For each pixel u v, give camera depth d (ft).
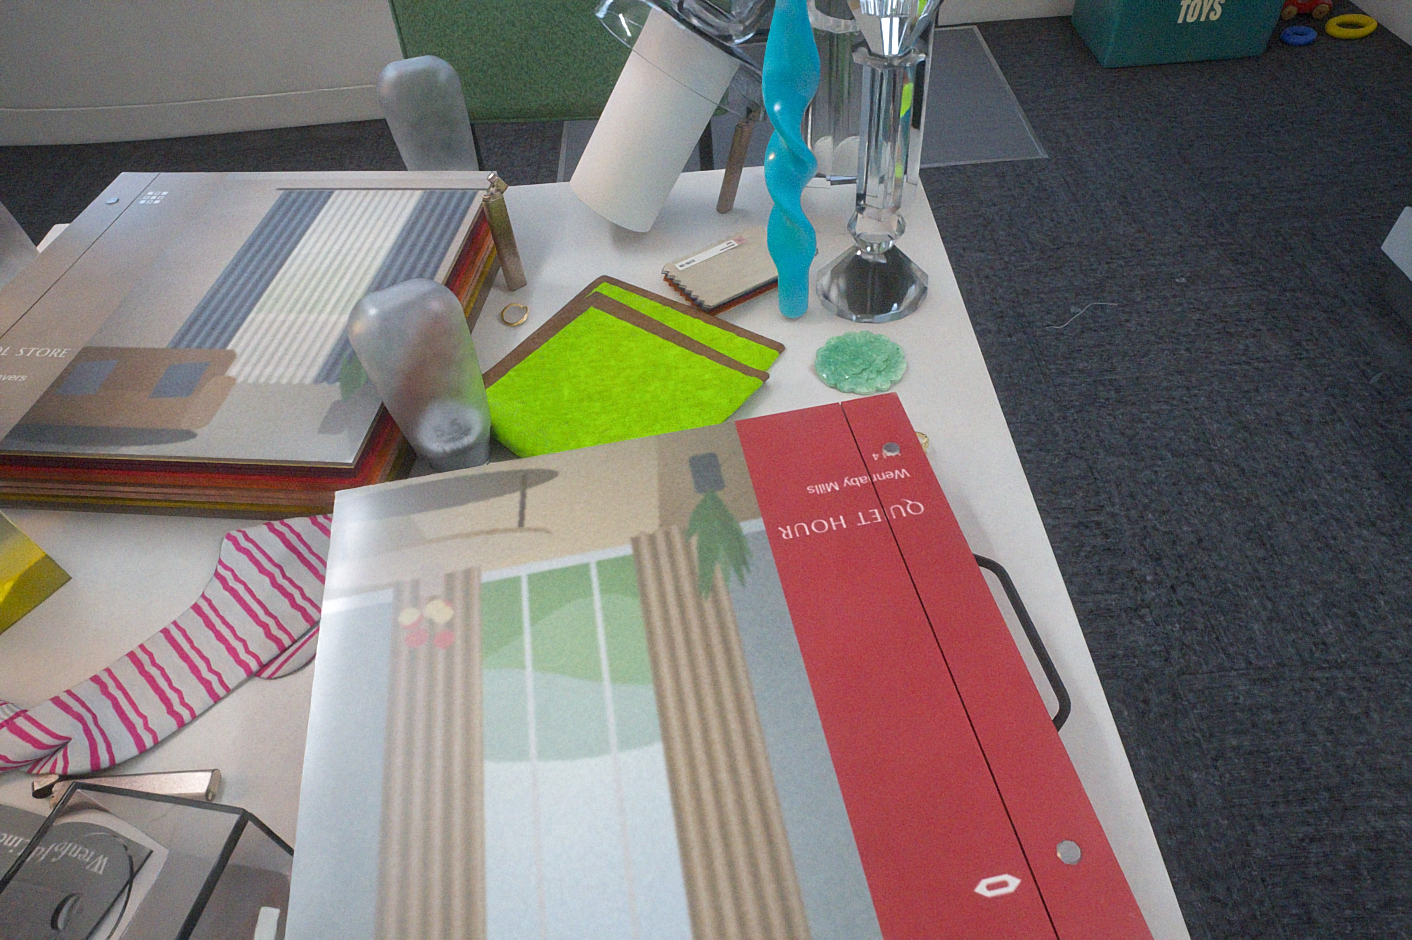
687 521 1.508
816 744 1.240
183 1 7.245
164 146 7.939
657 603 1.405
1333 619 4.240
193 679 1.573
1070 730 1.425
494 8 3.291
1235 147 6.899
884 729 1.249
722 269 2.187
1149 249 6.140
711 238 2.349
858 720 1.259
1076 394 5.295
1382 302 5.655
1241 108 7.265
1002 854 1.133
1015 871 1.119
